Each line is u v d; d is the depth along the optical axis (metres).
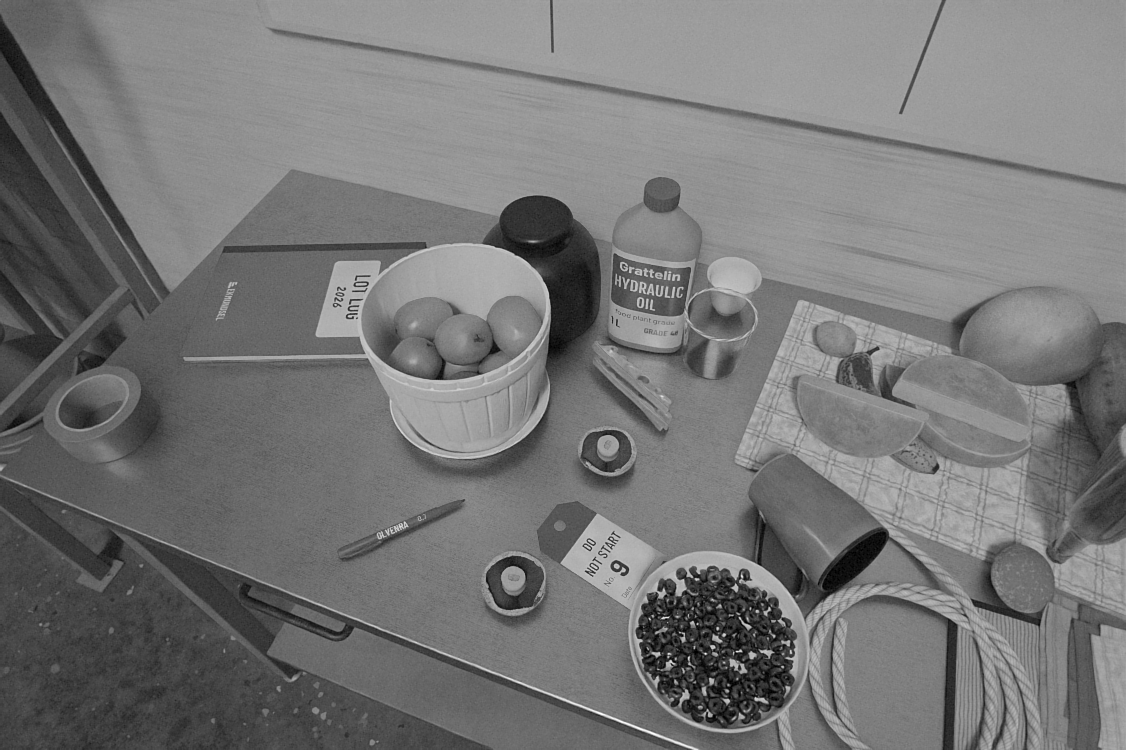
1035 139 0.722
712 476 0.806
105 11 1.060
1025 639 0.683
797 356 0.907
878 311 0.959
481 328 0.736
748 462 0.811
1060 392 0.865
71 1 1.069
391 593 0.726
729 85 0.796
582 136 0.935
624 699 0.660
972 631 0.680
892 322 0.946
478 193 1.077
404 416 0.791
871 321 0.948
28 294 1.959
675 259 0.788
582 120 0.917
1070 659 0.660
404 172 1.098
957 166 0.789
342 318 0.946
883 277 0.935
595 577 0.732
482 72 0.915
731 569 0.686
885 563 0.738
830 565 0.660
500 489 0.799
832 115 0.780
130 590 1.660
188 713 1.490
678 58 0.793
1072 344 0.788
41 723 1.478
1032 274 0.855
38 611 1.629
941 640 0.688
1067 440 0.822
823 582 0.711
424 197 1.124
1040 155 0.732
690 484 0.800
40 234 1.668
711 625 0.644
